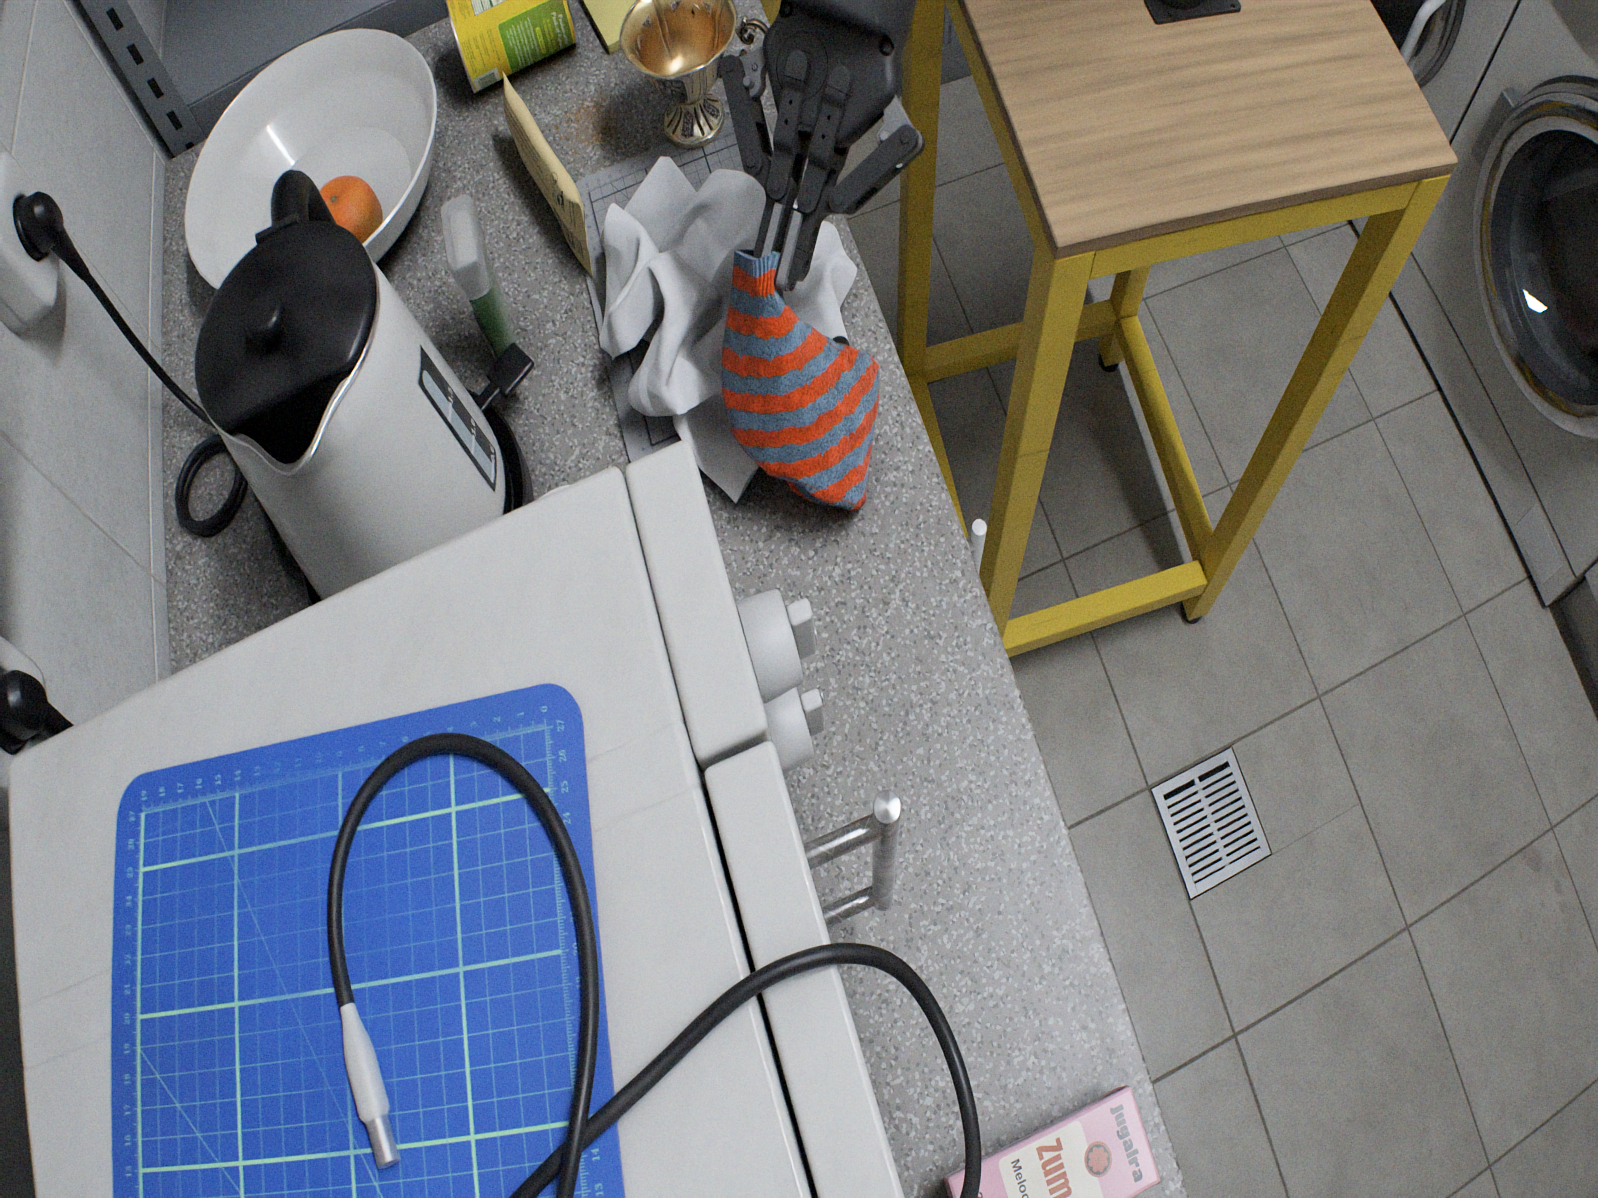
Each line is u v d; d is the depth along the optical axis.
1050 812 0.652
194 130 0.898
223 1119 0.352
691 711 0.400
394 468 0.580
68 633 0.605
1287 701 1.603
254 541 0.742
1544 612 1.624
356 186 0.780
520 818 0.385
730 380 0.645
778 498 0.728
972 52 0.921
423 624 0.414
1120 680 1.630
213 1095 0.355
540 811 0.379
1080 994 0.616
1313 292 1.843
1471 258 1.574
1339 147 0.836
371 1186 0.344
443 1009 0.363
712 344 0.717
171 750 0.403
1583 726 1.556
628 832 0.384
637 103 0.853
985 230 1.910
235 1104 0.354
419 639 0.412
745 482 0.709
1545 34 1.265
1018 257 1.888
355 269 0.538
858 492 0.690
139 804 0.393
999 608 1.375
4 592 0.542
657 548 0.421
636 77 0.863
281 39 0.895
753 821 0.385
